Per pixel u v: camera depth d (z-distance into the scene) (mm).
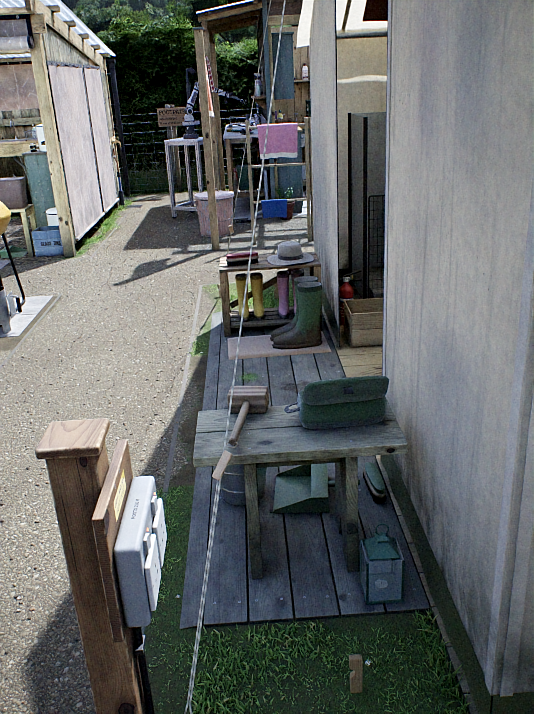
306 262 4001
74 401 3405
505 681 1501
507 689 1512
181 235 7012
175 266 5830
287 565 2164
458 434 1639
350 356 3745
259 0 6975
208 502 2510
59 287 5388
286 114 9346
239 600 2027
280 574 2125
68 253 6322
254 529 2053
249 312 4324
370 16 4218
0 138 8735
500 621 1442
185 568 2191
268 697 1718
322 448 1946
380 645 1857
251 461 1946
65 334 4345
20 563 2254
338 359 3713
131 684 1172
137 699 1197
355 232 4497
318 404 1998
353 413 2026
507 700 1527
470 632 1657
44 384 3620
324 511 2411
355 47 4404
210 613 1983
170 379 3590
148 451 2903
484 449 1459
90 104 7402
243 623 1950
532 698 1528
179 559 2223
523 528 1348
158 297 5003
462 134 1472
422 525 2096
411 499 2228
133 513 1070
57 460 1000
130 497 1113
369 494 2506
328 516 2393
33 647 1911
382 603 1985
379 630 1907
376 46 4410
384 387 1981
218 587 2084
